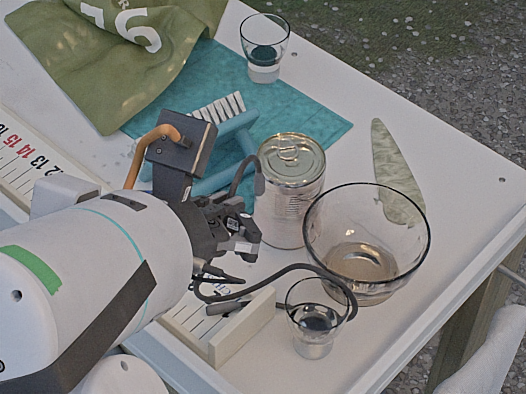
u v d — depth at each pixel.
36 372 0.516
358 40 2.628
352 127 1.163
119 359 0.578
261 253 1.040
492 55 2.594
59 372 0.519
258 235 0.763
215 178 1.079
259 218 1.028
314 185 0.972
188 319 0.975
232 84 1.203
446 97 2.487
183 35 1.166
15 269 0.516
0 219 1.028
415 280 1.019
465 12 2.710
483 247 1.013
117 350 1.036
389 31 2.653
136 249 0.614
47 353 0.515
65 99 1.190
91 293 0.555
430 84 2.514
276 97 1.189
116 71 1.185
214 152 1.129
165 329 0.910
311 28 2.659
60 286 0.533
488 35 2.647
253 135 1.147
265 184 0.974
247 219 0.797
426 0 2.743
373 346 0.966
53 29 1.255
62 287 0.534
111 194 0.667
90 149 1.136
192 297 0.992
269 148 0.994
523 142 2.386
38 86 1.205
